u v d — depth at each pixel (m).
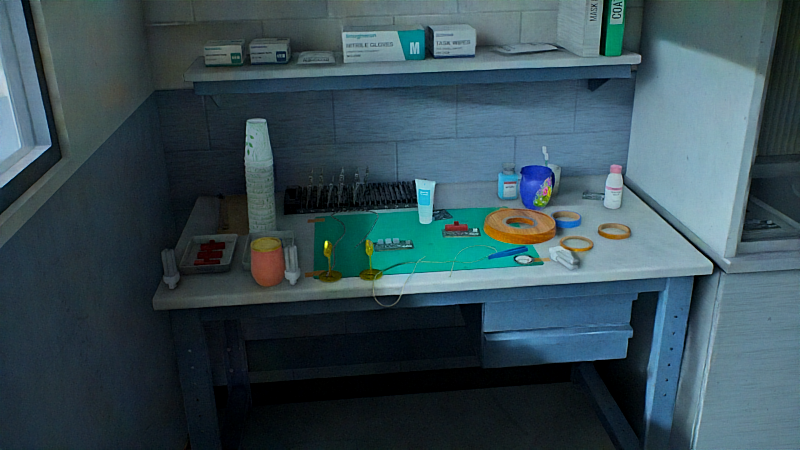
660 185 2.249
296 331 2.660
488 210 2.242
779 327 1.990
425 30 2.291
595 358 2.068
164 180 2.341
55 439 1.364
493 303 1.930
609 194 2.222
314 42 2.272
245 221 2.201
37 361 1.305
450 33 2.090
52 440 1.350
